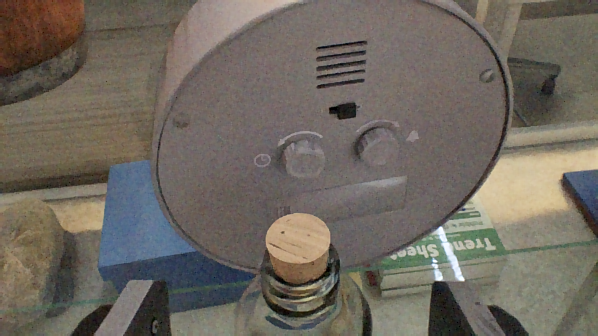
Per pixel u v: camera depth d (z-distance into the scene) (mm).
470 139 194
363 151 178
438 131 188
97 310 101
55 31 328
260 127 170
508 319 97
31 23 310
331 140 180
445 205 218
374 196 205
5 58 313
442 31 159
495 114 188
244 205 194
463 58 168
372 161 183
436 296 105
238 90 159
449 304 96
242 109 164
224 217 196
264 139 174
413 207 214
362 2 147
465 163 202
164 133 164
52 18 321
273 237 119
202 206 190
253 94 161
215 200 189
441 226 226
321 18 148
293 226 121
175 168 175
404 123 182
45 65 335
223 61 151
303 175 181
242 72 155
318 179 192
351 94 168
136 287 102
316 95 166
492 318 91
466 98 180
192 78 153
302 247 117
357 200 204
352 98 170
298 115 170
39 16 312
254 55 152
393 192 206
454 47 164
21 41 312
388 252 233
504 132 194
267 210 198
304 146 174
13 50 313
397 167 196
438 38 160
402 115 179
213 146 172
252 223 201
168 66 171
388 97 172
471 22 158
